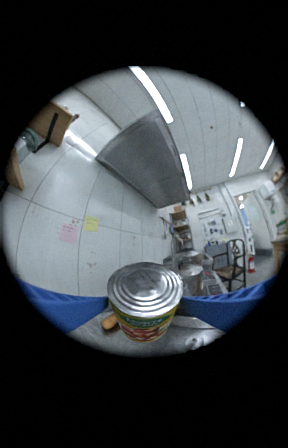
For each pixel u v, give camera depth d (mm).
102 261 352
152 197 933
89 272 274
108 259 385
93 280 271
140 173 609
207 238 1785
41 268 119
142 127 301
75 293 177
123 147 403
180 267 346
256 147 567
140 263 101
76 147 326
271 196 713
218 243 1435
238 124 432
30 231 124
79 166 348
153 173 613
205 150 1151
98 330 92
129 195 712
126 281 65
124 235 544
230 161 1205
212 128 719
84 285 227
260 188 1013
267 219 840
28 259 89
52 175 219
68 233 256
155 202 1041
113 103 502
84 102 303
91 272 282
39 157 150
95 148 461
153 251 819
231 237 1425
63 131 169
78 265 247
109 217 477
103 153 416
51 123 104
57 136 174
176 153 445
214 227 1765
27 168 111
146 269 88
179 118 718
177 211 1768
